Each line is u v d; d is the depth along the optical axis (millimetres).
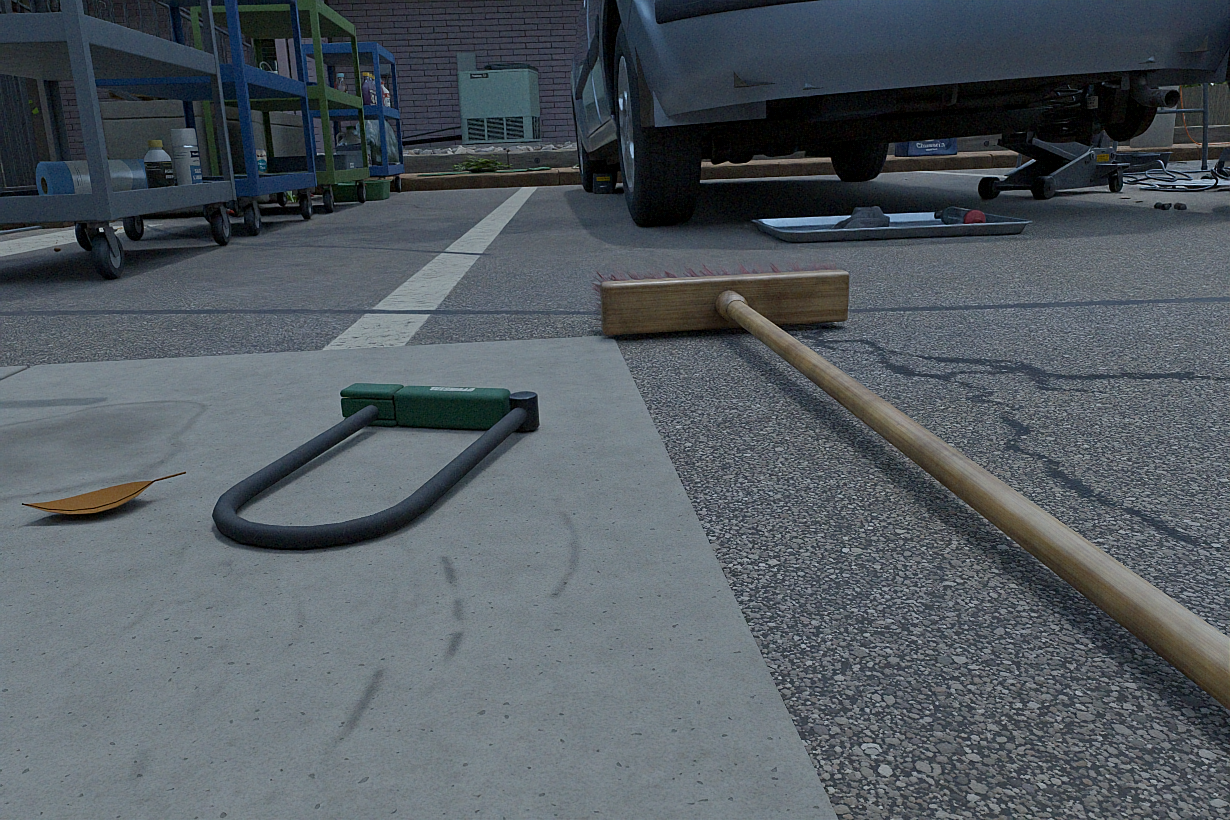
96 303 1679
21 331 1416
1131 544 549
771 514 613
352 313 1468
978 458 705
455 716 398
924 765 362
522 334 1249
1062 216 2700
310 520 621
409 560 554
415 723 394
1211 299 1317
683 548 556
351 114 5509
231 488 642
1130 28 2304
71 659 456
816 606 489
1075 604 482
